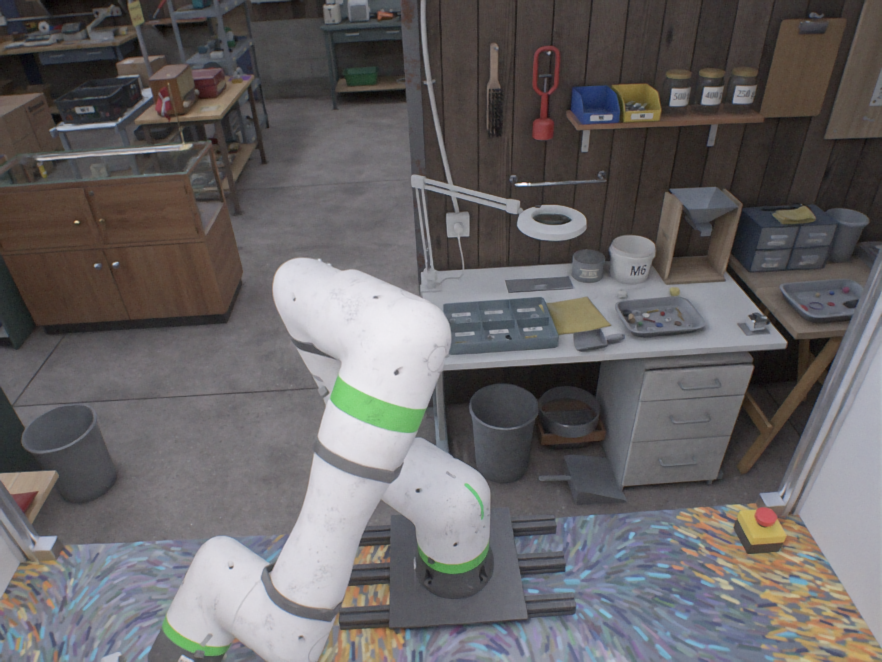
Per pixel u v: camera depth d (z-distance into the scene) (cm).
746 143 221.8
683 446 228.1
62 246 317.6
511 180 225.2
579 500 238.5
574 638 109.7
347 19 688.5
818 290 217.0
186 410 294.0
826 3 195.1
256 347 333.8
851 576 112.5
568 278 236.0
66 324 349.2
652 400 213.7
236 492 251.5
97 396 305.1
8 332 334.4
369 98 747.2
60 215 307.6
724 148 222.4
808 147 223.6
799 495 125.9
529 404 246.5
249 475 258.8
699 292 224.3
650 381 208.4
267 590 81.1
